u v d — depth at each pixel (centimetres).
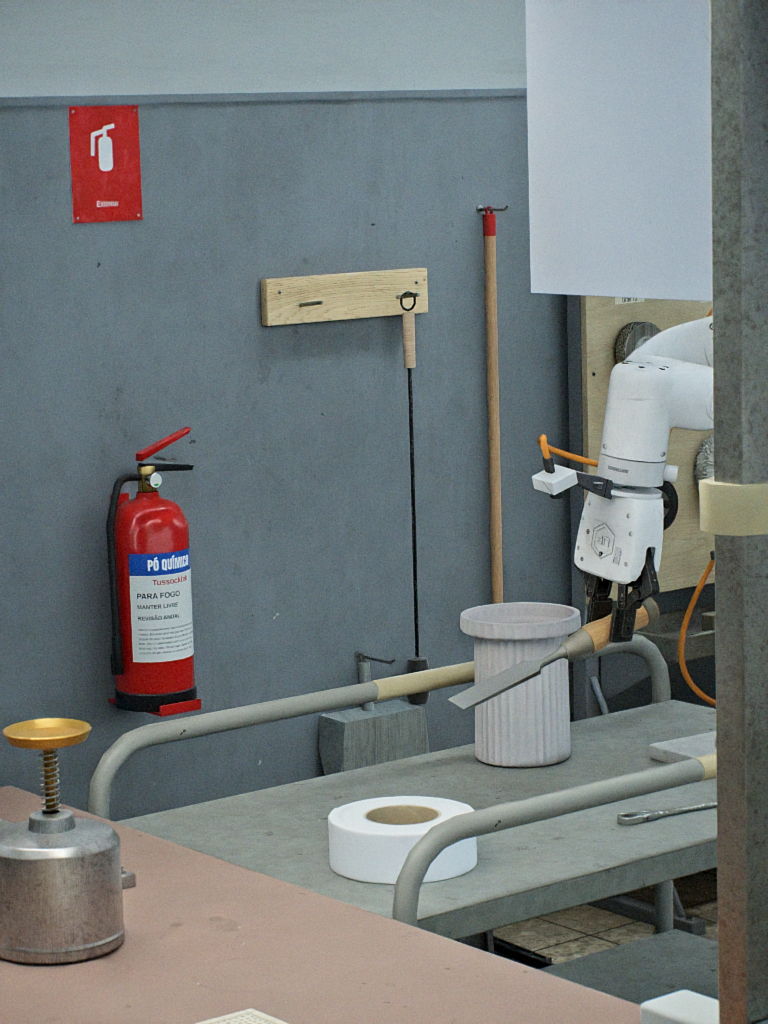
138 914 251.4
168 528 474.2
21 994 228.9
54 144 471.0
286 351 507.8
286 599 513.8
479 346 538.5
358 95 512.2
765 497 153.6
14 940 236.8
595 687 555.5
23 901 235.7
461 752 325.2
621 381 290.4
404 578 532.1
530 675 291.7
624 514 291.9
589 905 563.1
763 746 156.6
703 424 295.1
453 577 540.2
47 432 476.0
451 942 240.1
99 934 237.8
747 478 153.5
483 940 437.7
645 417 290.0
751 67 150.3
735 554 154.4
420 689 324.2
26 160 467.7
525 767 316.8
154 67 482.6
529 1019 218.9
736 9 149.5
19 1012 224.2
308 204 507.7
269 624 511.8
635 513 290.9
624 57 162.6
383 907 261.6
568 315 547.0
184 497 496.2
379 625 529.2
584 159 166.4
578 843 282.8
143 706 477.6
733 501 153.4
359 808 279.0
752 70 150.4
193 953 239.0
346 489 520.4
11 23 463.1
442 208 528.7
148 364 488.2
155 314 488.1
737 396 152.8
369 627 527.6
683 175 159.7
